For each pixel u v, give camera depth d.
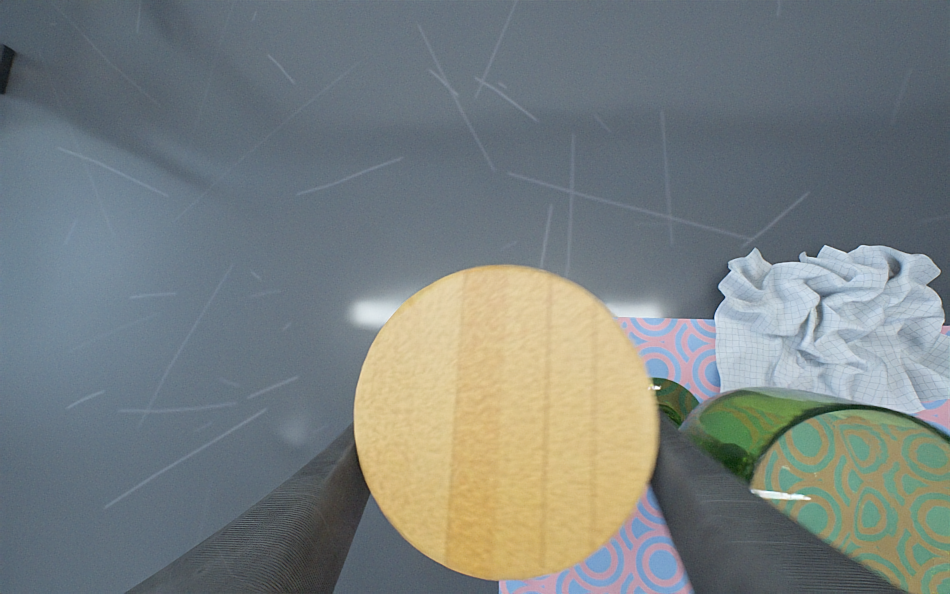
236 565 0.055
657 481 0.075
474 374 0.079
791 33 0.332
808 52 0.328
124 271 0.370
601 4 0.358
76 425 0.349
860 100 0.316
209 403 0.337
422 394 0.080
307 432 0.323
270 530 0.060
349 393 0.324
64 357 0.362
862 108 0.314
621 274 0.315
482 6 0.373
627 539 0.279
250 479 0.322
